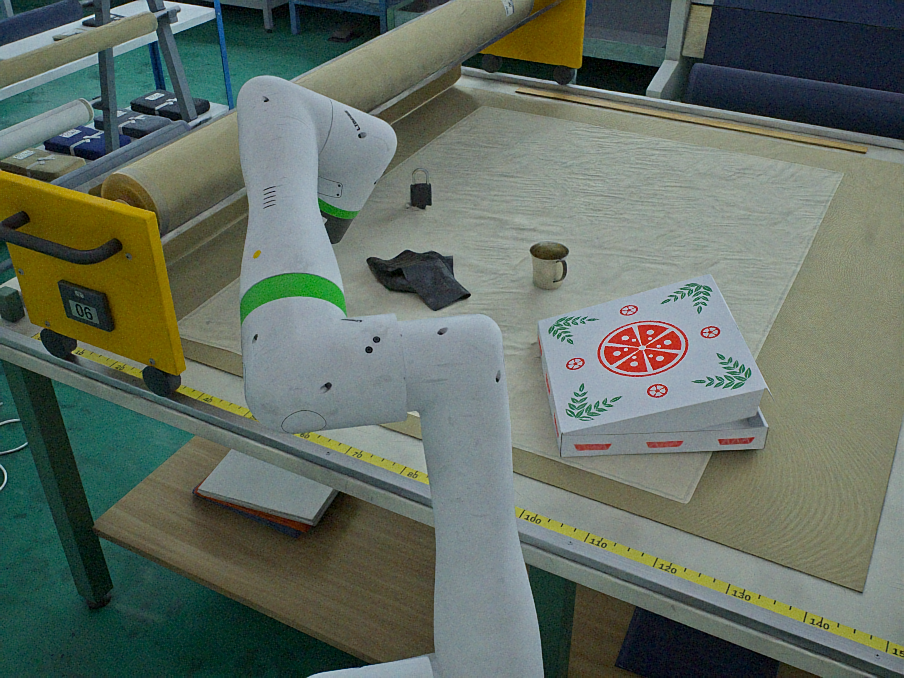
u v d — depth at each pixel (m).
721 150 2.463
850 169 2.363
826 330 1.763
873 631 1.197
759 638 1.198
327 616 1.978
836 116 3.444
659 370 1.502
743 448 1.475
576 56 2.772
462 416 1.048
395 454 1.486
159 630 2.252
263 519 2.187
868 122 3.401
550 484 1.424
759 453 1.478
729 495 1.401
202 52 5.954
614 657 1.889
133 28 3.260
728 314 1.567
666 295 1.653
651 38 5.308
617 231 2.093
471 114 2.686
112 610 2.302
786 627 1.182
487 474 1.056
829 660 1.163
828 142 2.498
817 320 1.792
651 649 1.892
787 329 1.767
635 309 1.645
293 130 1.232
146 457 2.768
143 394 1.604
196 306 1.847
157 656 2.190
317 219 1.169
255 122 1.238
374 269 1.930
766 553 1.305
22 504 2.608
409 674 1.073
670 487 1.415
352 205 1.388
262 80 1.278
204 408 1.556
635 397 1.466
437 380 1.045
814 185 2.284
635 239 2.061
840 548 1.312
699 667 1.856
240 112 1.276
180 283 1.920
